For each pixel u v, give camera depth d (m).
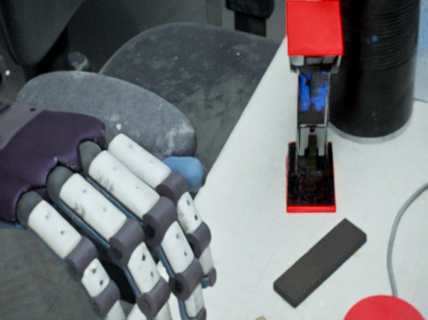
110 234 0.432
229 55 1.652
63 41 1.630
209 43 1.680
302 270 0.883
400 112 0.998
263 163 0.994
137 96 1.228
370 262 0.896
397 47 0.952
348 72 0.971
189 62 1.642
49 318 2.056
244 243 0.920
